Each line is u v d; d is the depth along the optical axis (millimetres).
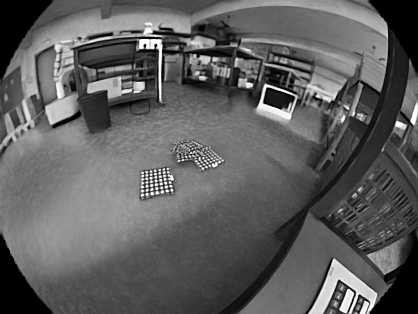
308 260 139
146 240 291
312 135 1194
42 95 1311
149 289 181
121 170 482
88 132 696
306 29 2156
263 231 355
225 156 654
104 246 233
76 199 311
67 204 278
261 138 880
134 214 346
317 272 114
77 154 500
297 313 61
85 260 171
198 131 837
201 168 546
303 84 4008
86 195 342
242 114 1272
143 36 671
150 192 410
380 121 71
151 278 208
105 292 125
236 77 1875
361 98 448
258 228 364
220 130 889
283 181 552
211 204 425
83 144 578
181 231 335
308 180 574
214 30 4423
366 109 773
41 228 137
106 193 378
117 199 372
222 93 2187
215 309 161
